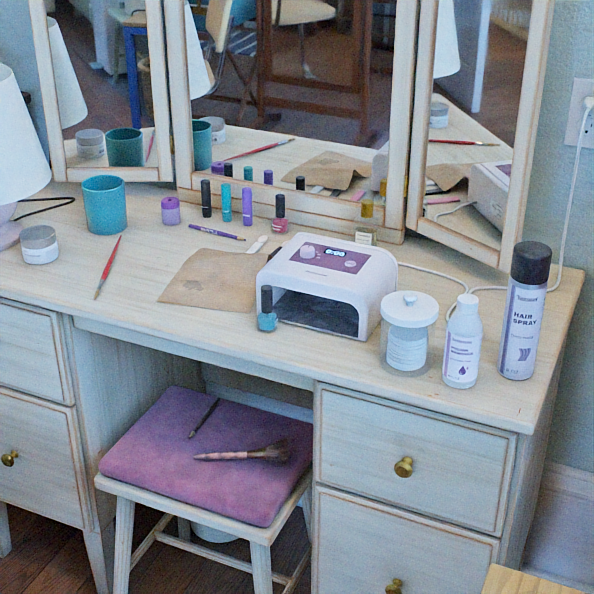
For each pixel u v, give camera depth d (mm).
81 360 1592
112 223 1666
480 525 1344
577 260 1608
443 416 1281
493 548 1358
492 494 1307
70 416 1622
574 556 1894
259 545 1550
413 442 1322
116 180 1691
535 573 1945
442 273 1553
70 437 1648
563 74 1468
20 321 1551
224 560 1779
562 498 1837
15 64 1916
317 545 1513
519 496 1371
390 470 1366
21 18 1854
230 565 1777
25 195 1540
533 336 1254
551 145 1530
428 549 1410
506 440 1252
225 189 1696
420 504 1373
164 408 1728
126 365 1741
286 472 1575
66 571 1957
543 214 1593
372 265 1400
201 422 1681
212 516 1530
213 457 1594
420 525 1393
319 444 1403
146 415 1709
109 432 1733
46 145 1987
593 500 1808
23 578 1939
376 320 1394
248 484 1547
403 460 1340
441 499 1351
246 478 1560
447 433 1289
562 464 1825
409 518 1399
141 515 2106
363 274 1374
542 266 1197
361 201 1589
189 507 1547
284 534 2058
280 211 1669
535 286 1212
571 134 1502
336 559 1507
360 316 1348
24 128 1534
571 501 1831
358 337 1369
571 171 1537
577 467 1813
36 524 2077
